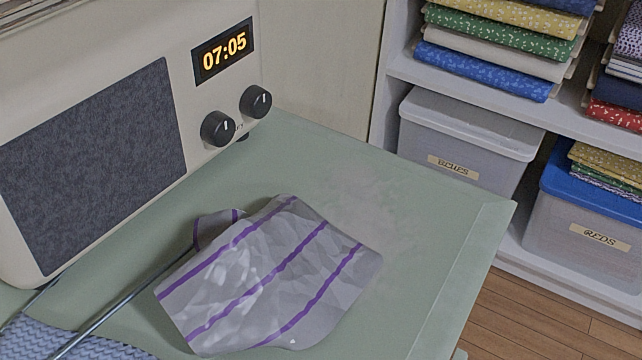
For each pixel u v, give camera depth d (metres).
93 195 0.375
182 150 0.432
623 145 1.084
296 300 0.366
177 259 0.407
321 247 0.412
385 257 0.435
